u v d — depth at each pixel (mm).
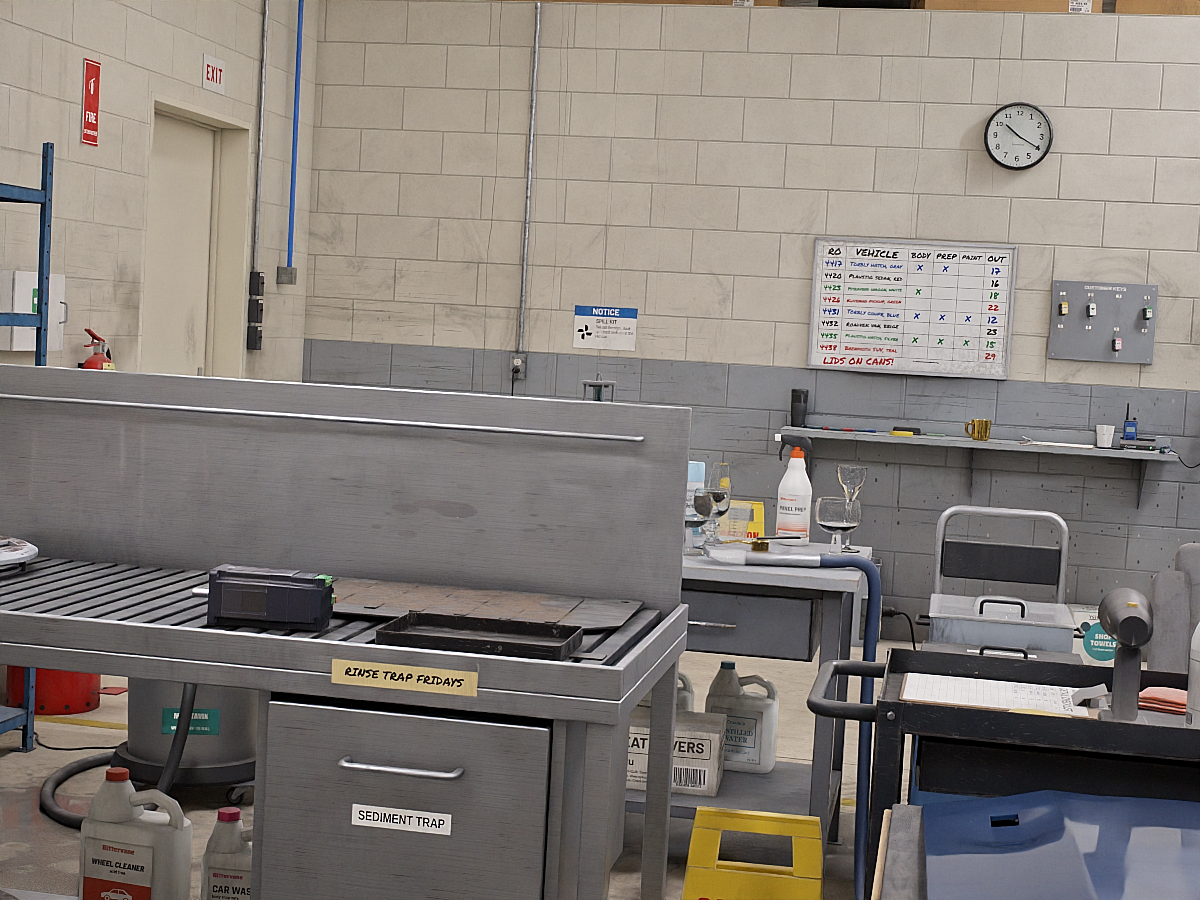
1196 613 4762
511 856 2579
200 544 3325
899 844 2150
